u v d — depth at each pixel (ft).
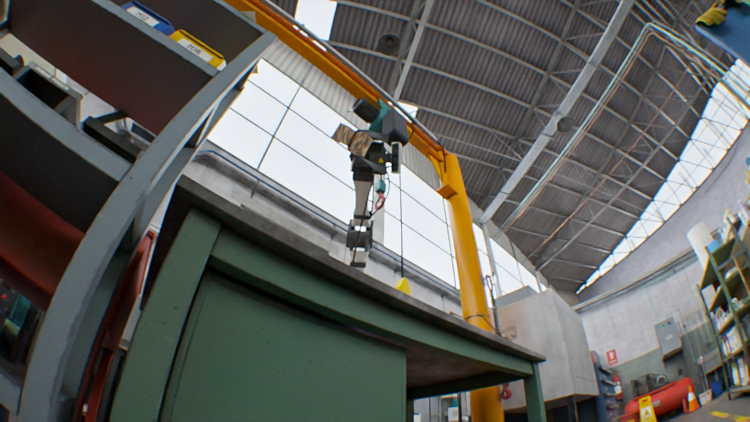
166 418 0.993
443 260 24.694
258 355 1.496
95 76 1.672
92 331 1.167
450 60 26.937
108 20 1.355
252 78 18.811
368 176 3.159
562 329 4.934
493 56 26.402
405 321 2.216
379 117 6.471
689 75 23.669
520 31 24.582
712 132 24.768
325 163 19.952
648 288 14.701
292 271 1.748
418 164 30.861
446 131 31.650
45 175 1.046
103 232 0.940
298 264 1.803
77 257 0.815
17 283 1.378
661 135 29.997
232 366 1.363
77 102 1.131
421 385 4.579
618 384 13.091
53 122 0.878
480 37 25.410
